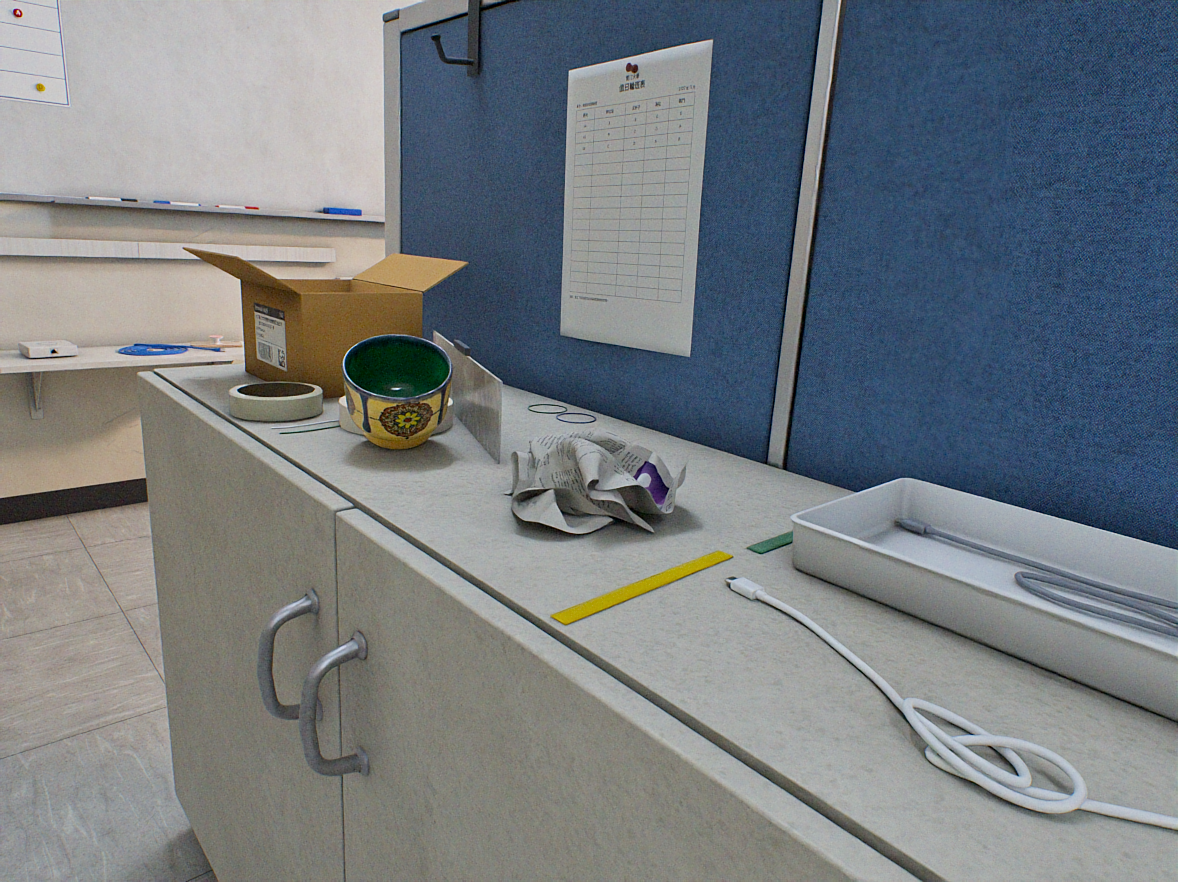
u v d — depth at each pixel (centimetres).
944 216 59.0
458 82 104.6
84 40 209.9
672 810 32.8
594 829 37.2
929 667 39.2
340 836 64.0
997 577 50.2
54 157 211.5
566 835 39.1
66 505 233.3
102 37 212.3
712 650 39.6
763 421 74.0
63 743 134.8
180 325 242.5
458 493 60.6
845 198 64.8
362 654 55.0
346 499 59.4
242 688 80.6
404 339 72.5
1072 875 26.4
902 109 60.3
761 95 69.6
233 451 72.7
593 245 88.2
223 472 76.0
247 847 87.4
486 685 43.1
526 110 94.6
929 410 61.7
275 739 74.2
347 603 56.6
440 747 48.3
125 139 221.0
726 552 52.2
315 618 62.0
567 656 38.9
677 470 70.0
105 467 238.0
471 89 102.5
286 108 247.0
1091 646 37.5
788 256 69.7
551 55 89.9
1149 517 51.5
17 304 214.6
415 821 52.5
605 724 35.5
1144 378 50.7
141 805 121.9
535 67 92.3
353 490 59.9
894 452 64.4
